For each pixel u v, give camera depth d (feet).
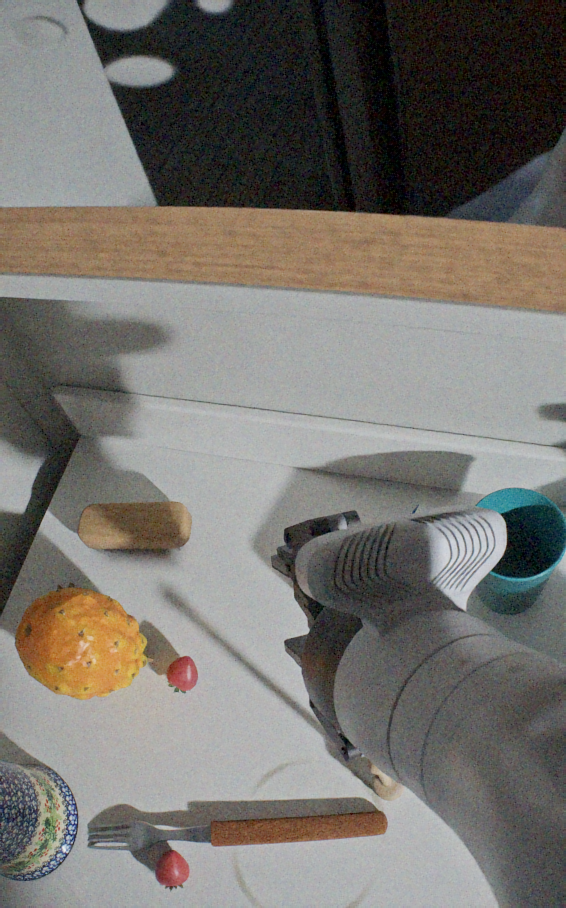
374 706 0.928
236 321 1.723
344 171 0.721
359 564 0.982
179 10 0.609
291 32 0.604
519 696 0.752
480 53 0.575
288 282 0.897
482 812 0.637
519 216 0.708
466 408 1.768
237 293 0.939
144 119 0.726
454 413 1.798
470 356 1.607
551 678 0.771
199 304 0.978
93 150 0.778
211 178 0.773
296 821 1.619
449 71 0.597
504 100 0.606
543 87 0.584
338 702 1.025
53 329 1.951
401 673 0.913
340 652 1.052
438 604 1.018
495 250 0.767
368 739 0.942
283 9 0.587
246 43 0.624
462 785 0.699
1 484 2.199
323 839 1.596
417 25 0.569
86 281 0.997
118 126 0.741
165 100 0.699
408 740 0.844
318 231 0.813
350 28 0.587
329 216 0.790
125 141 0.757
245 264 0.890
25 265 1.000
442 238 0.774
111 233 0.902
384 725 0.902
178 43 0.639
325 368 1.786
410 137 0.667
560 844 0.525
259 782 1.719
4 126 0.775
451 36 0.569
